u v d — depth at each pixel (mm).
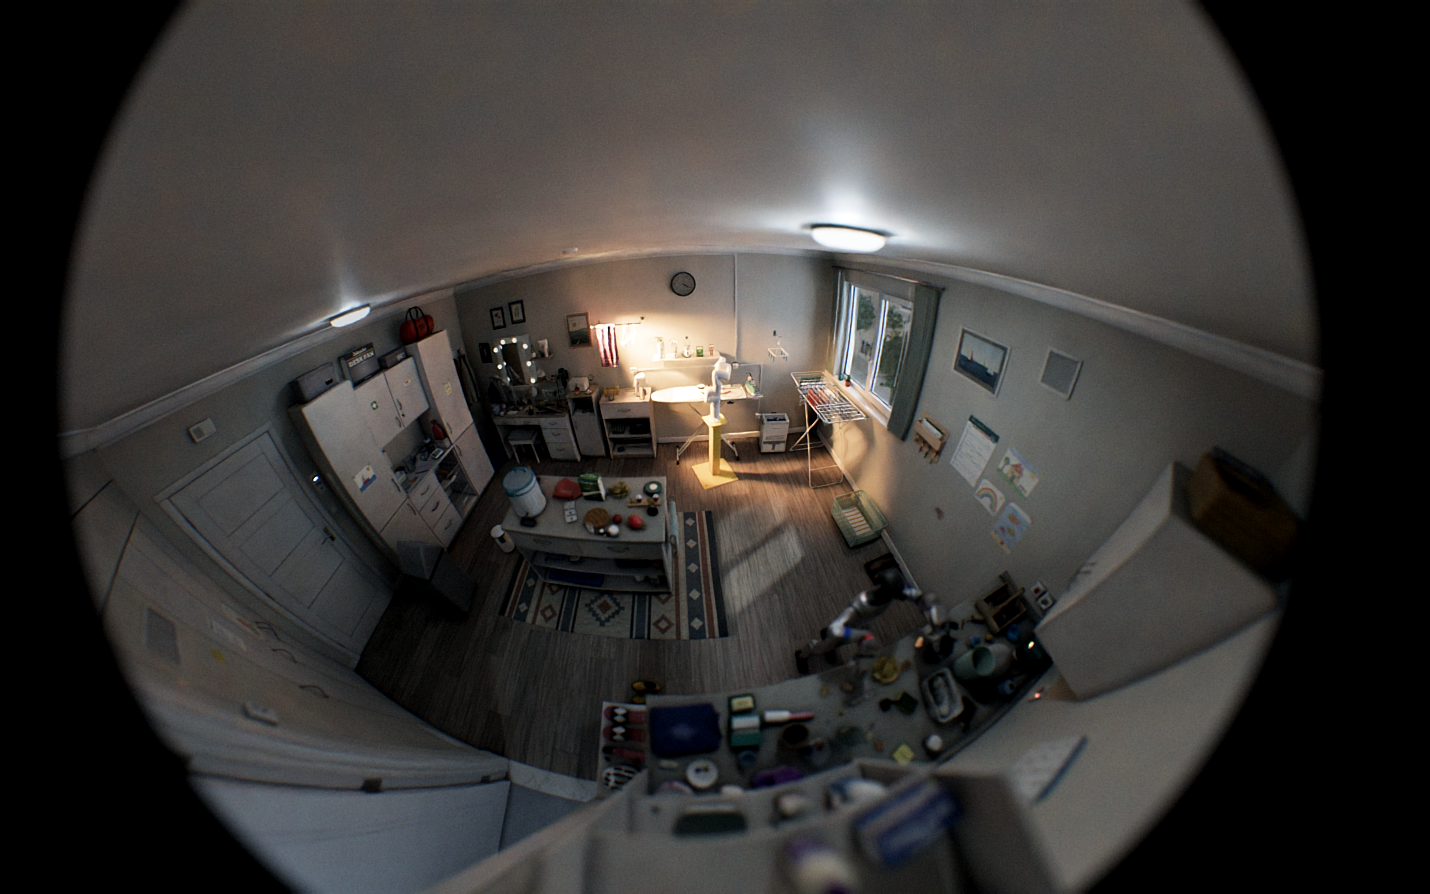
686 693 1189
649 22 67
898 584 778
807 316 3416
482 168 205
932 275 1564
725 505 2963
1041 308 674
